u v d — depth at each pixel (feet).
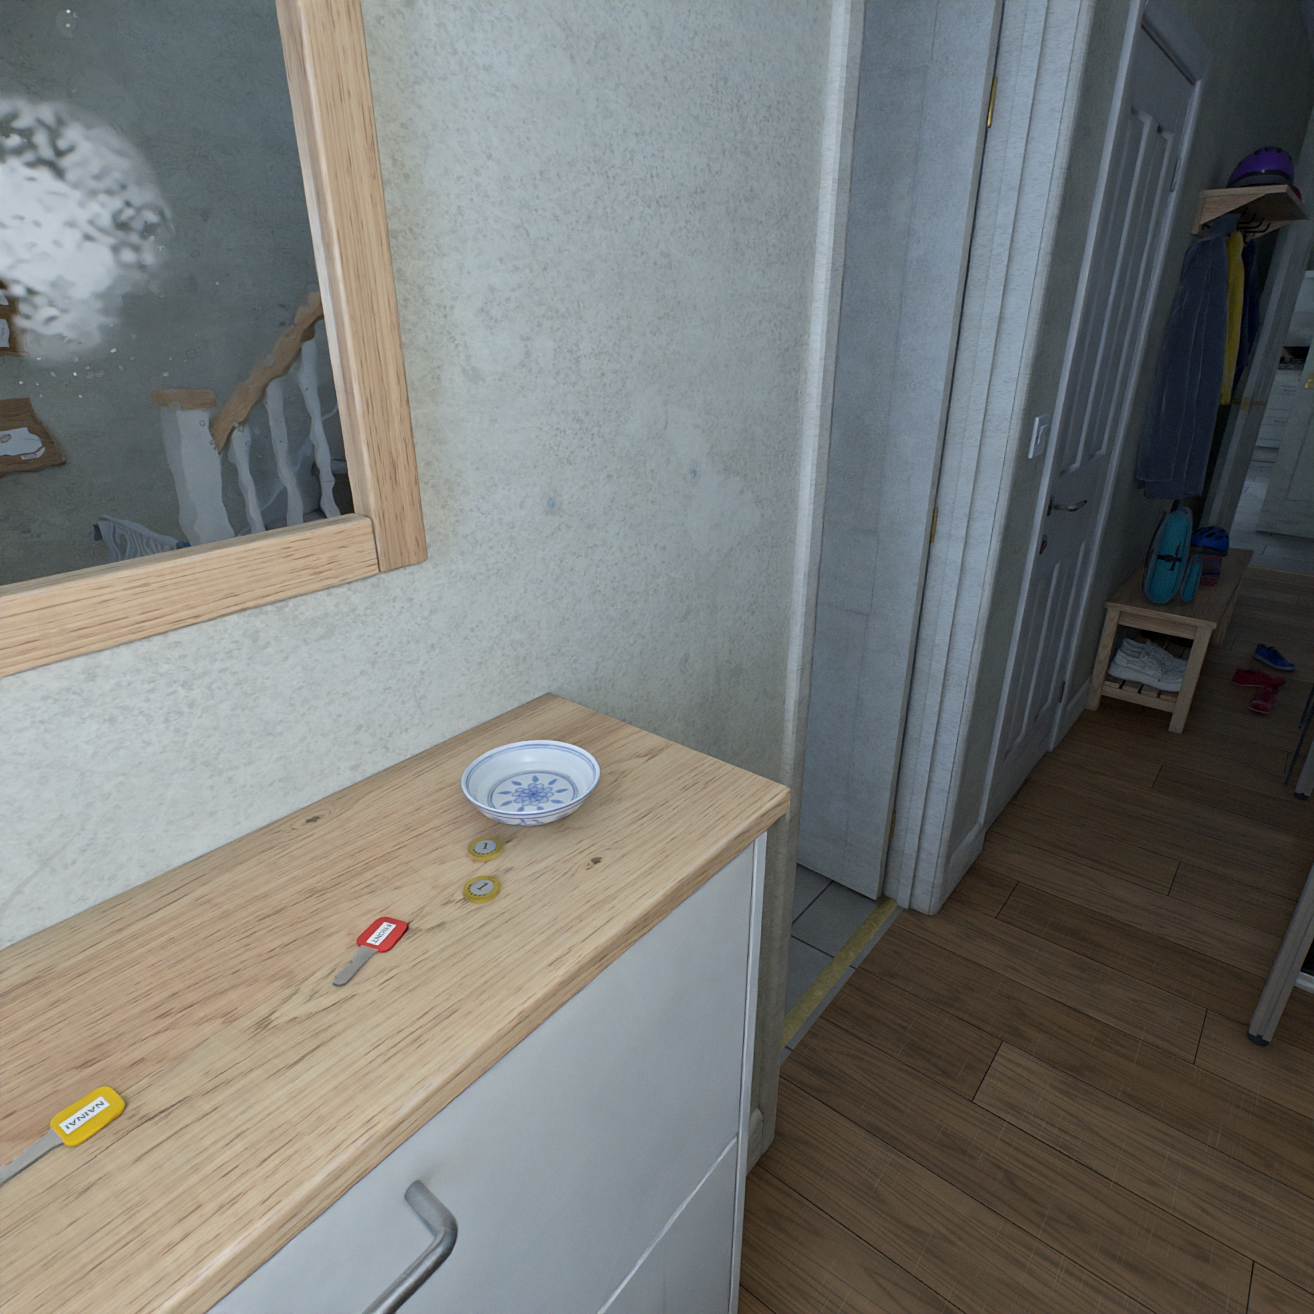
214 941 1.519
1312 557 16.721
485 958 1.479
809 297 3.087
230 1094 1.226
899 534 5.927
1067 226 5.240
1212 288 8.479
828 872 7.392
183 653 1.632
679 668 3.039
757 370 2.942
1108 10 4.819
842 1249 4.537
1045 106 4.687
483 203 1.901
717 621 3.162
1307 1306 4.277
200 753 1.710
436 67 1.731
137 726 1.599
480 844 1.774
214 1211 1.068
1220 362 8.654
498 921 1.567
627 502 2.569
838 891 7.286
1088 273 5.691
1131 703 10.676
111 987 1.418
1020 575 6.534
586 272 2.198
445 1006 1.379
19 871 1.503
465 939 1.523
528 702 2.422
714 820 1.871
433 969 1.455
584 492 2.407
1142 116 6.020
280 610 1.767
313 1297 1.221
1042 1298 4.313
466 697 2.250
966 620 5.954
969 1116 5.275
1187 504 13.981
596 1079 1.710
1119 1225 4.653
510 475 2.172
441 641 2.133
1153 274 7.502
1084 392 6.732
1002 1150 5.064
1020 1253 4.517
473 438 2.048
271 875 1.694
